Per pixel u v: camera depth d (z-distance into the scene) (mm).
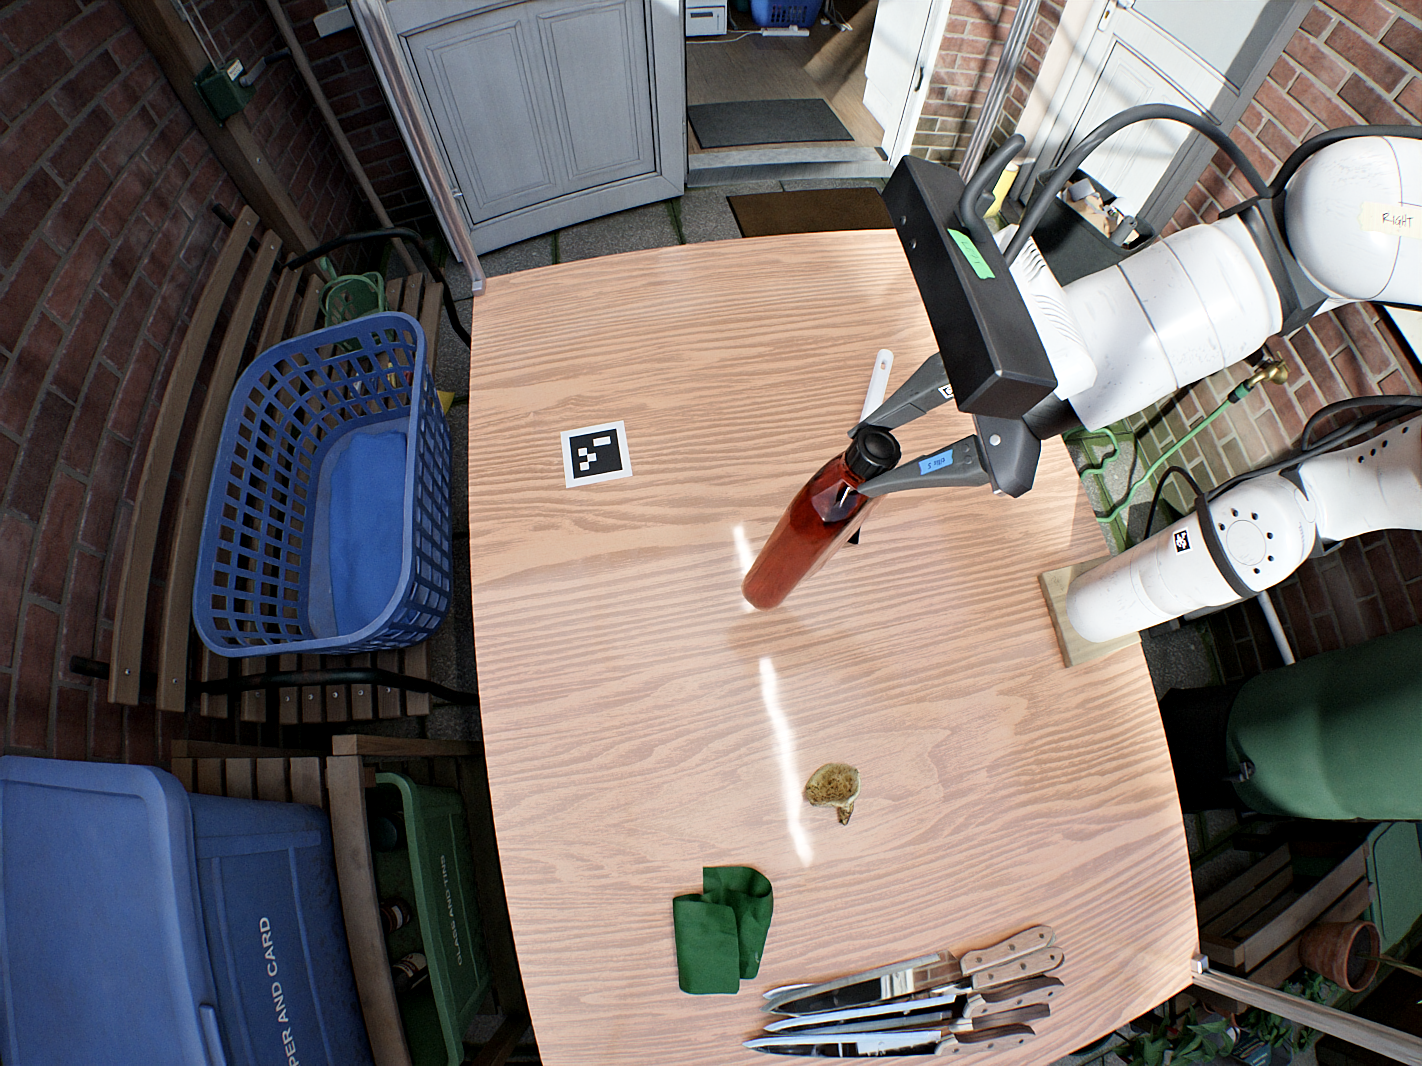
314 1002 469
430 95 1279
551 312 812
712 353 775
